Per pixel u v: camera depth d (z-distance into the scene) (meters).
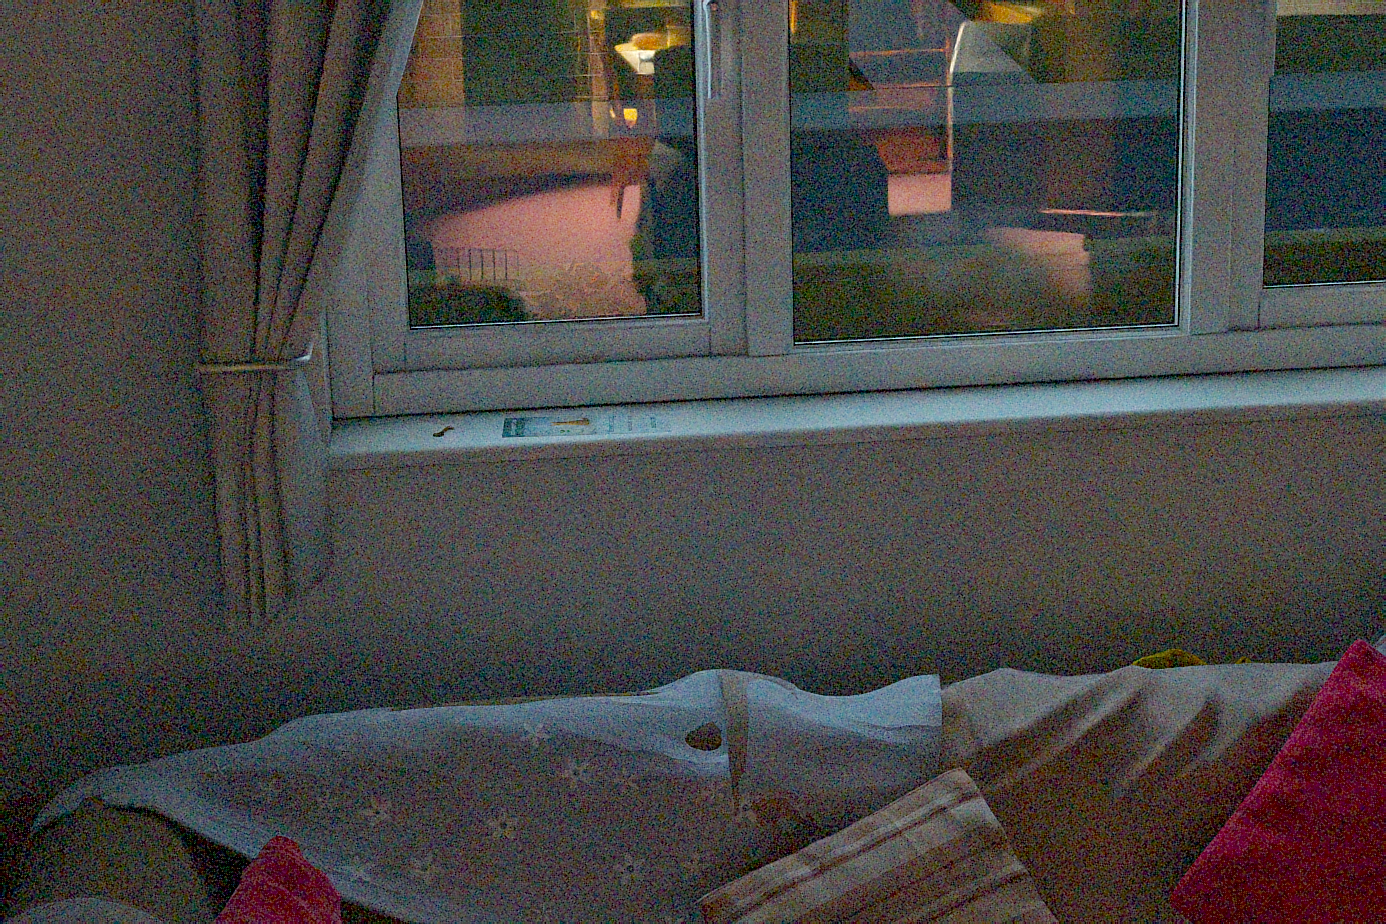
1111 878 2.759
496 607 3.074
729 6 3.073
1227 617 3.183
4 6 2.826
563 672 3.105
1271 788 2.677
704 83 3.095
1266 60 3.123
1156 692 2.820
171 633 3.037
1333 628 3.203
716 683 2.811
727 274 3.160
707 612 3.105
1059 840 2.751
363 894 2.635
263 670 3.062
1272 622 3.192
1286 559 3.171
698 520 3.073
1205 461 3.125
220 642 3.047
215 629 3.042
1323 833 2.646
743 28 3.063
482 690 3.100
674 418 3.094
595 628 3.095
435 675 3.088
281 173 2.770
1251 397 3.119
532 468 3.033
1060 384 3.217
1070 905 2.755
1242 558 3.164
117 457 2.974
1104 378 3.232
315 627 3.055
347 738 2.720
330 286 2.836
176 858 2.513
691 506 3.067
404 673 3.083
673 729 2.748
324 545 2.972
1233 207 3.209
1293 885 2.630
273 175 2.764
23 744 3.053
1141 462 3.116
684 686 2.820
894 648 3.145
